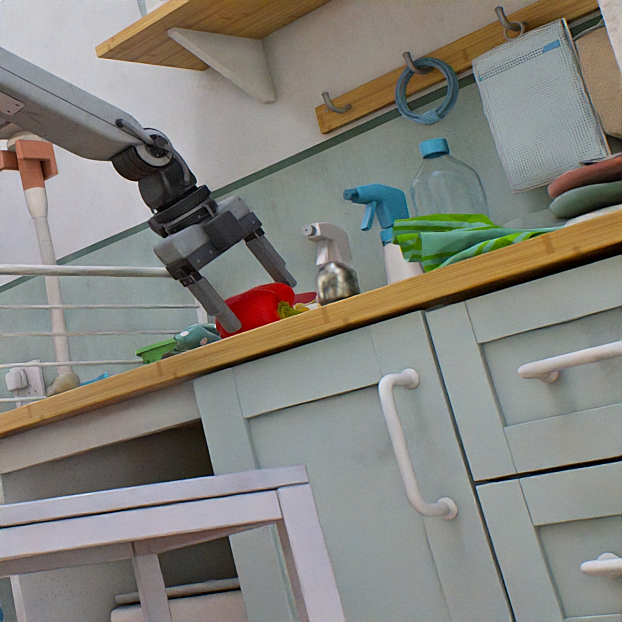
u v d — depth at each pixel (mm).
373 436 1354
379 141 1980
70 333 2042
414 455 1310
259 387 1463
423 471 1302
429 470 1297
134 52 2134
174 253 1541
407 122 1945
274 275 1604
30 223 2607
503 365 1247
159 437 2024
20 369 2601
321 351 1399
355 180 2011
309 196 2076
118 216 2411
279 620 1433
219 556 2010
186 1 1982
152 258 2339
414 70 1877
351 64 2025
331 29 2056
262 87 2125
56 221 2546
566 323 1202
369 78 1999
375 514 1350
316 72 2075
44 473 1888
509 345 1243
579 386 1192
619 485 1157
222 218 1539
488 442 1250
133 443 1993
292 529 1035
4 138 2235
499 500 1240
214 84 2240
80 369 2478
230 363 1495
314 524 1038
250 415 1472
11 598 2614
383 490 1344
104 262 2436
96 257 2453
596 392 1180
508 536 1233
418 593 1311
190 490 1035
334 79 2048
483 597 1251
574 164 1718
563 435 1195
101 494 1026
